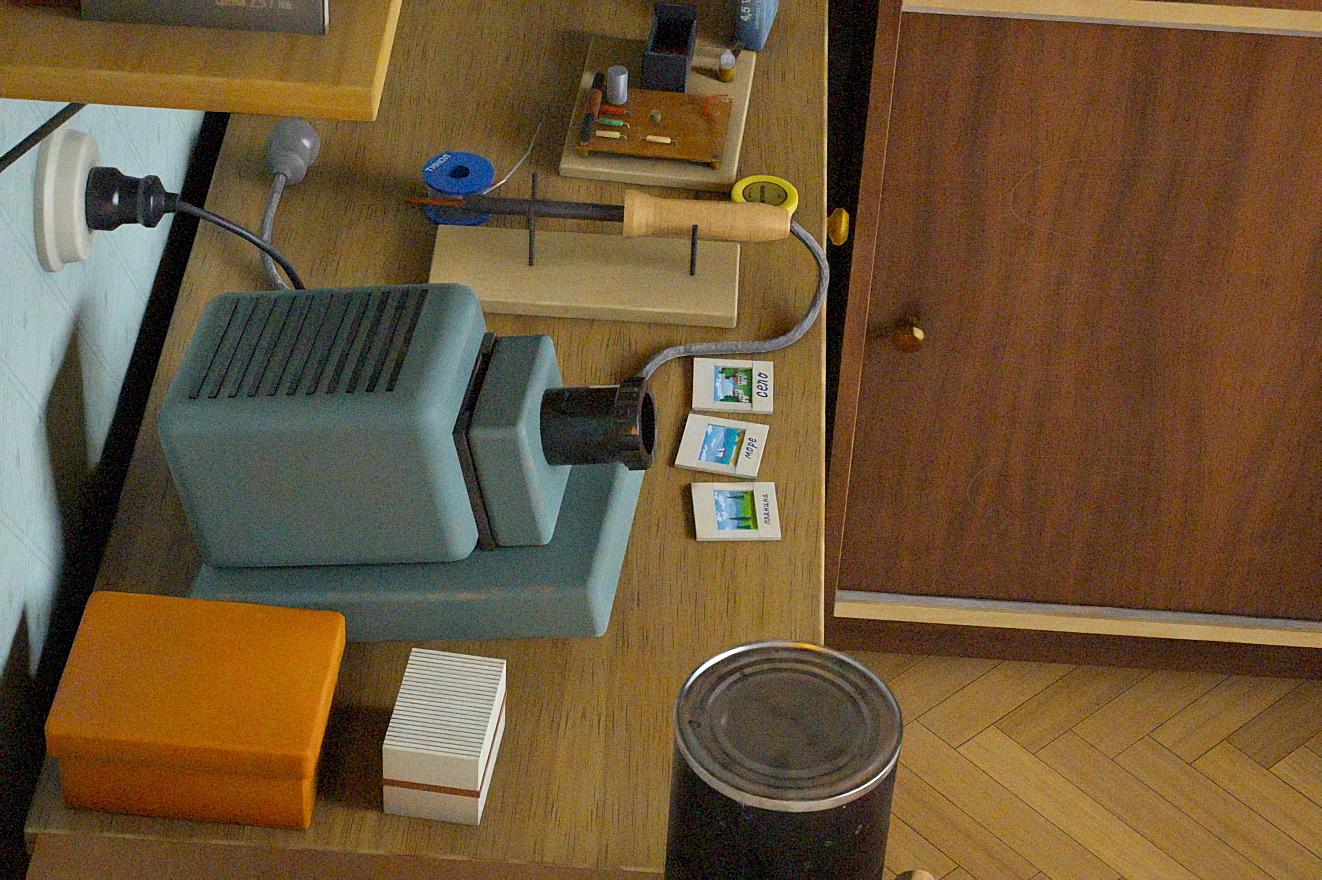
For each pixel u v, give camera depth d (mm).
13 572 1578
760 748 1283
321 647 1570
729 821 1275
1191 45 2315
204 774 1532
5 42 1285
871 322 2504
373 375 1571
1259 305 2472
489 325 1896
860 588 2698
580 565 1598
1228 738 2707
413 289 1631
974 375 2535
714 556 1734
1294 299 2467
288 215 1979
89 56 1279
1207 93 2342
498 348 1626
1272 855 2597
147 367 1929
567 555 1606
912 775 2654
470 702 1563
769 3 2148
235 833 1550
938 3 2289
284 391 1575
